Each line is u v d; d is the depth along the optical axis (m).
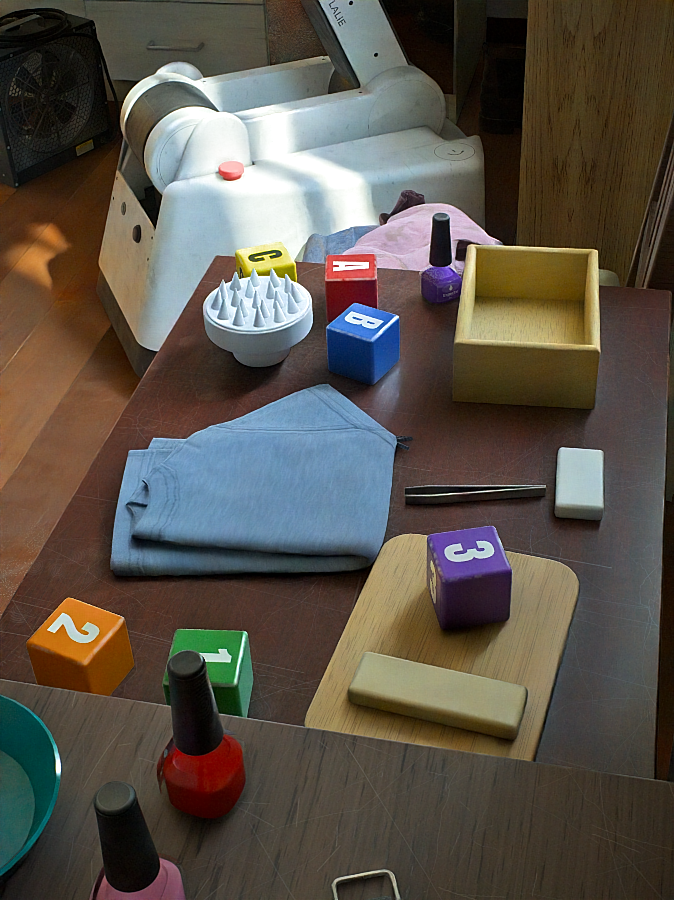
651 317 0.956
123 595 0.742
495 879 0.437
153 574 0.751
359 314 0.902
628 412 0.863
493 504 0.793
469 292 0.903
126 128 2.052
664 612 1.695
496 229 2.559
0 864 0.445
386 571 0.732
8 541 1.867
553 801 0.462
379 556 0.742
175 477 0.799
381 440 0.821
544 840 0.449
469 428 0.856
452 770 0.475
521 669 0.668
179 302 2.002
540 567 0.729
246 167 1.971
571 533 0.768
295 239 1.953
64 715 0.504
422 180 1.952
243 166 1.936
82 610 0.678
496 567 0.673
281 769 0.479
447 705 0.636
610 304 0.973
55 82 2.955
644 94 1.803
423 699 0.639
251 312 0.908
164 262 1.979
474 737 0.634
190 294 1.996
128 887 0.402
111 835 0.387
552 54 1.797
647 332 0.940
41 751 0.469
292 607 0.729
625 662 0.684
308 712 0.652
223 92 2.094
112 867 0.397
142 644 0.710
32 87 2.764
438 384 0.898
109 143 2.975
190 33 2.957
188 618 0.725
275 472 0.799
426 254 1.279
